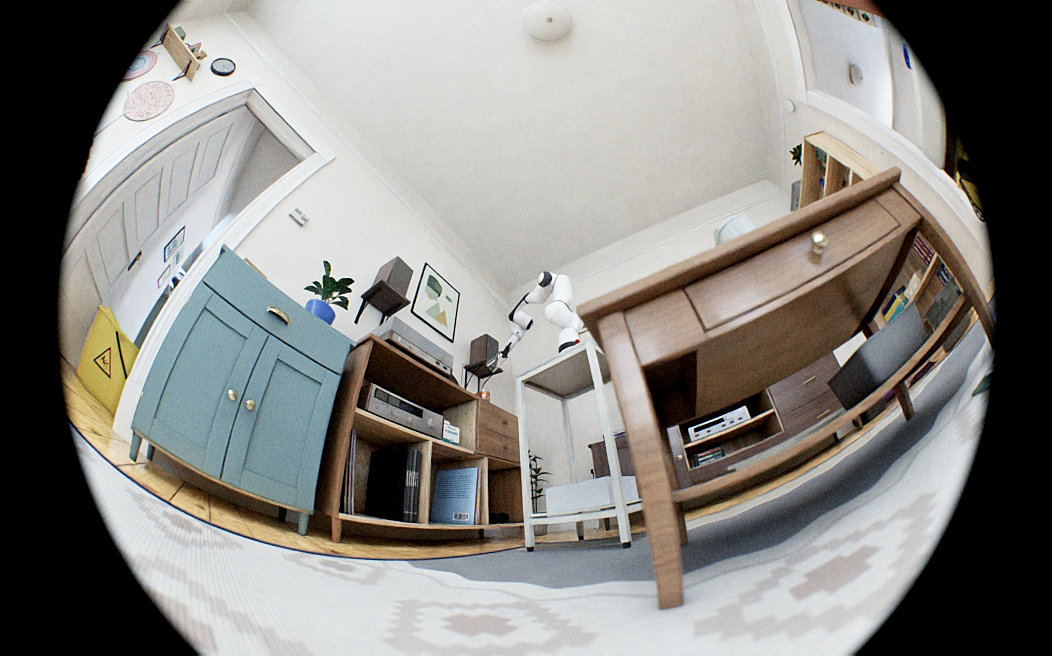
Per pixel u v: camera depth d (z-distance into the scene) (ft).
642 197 8.749
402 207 7.190
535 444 7.488
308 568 0.788
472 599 0.913
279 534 1.280
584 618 0.629
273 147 5.678
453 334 7.274
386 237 6.213
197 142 2.067
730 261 1.141
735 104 5.686
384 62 4.806
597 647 0.395
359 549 1.821
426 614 0.647
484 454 4.521
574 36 4.777
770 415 3.845
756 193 7.640
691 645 0.266
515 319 6.447
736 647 0.174
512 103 6.295
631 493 2.929
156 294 3.403
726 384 1.514
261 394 1.871
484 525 3.719
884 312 2.960
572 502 2.800
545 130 6.973
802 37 1.899
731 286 1.100
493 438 4.891
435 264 7.771
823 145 3.322
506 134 7.011
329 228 4.644
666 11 3.799
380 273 5.328
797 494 1.312
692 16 3.722
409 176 7.692
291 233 3.766
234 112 2.665
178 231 3.516
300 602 0.397
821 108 2.980
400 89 5.540
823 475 1.336
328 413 2.515
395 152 7.000
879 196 0.632
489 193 8.480
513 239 9.952
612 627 0.511
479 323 8.783
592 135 7.099
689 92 5.720
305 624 0.280
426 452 3.548
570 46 5.014
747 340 1.101
